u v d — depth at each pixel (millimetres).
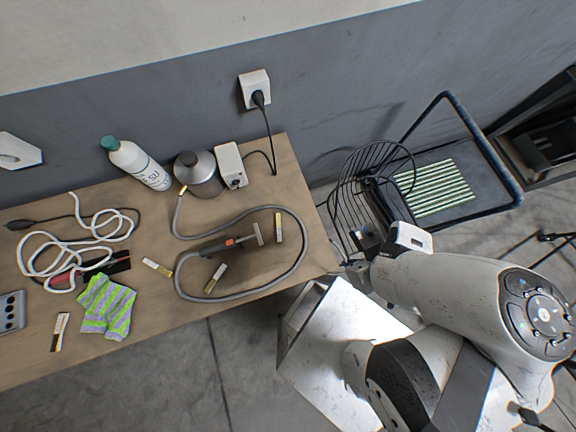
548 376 181
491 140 1676
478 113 1378
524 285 169
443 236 1604
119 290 649
